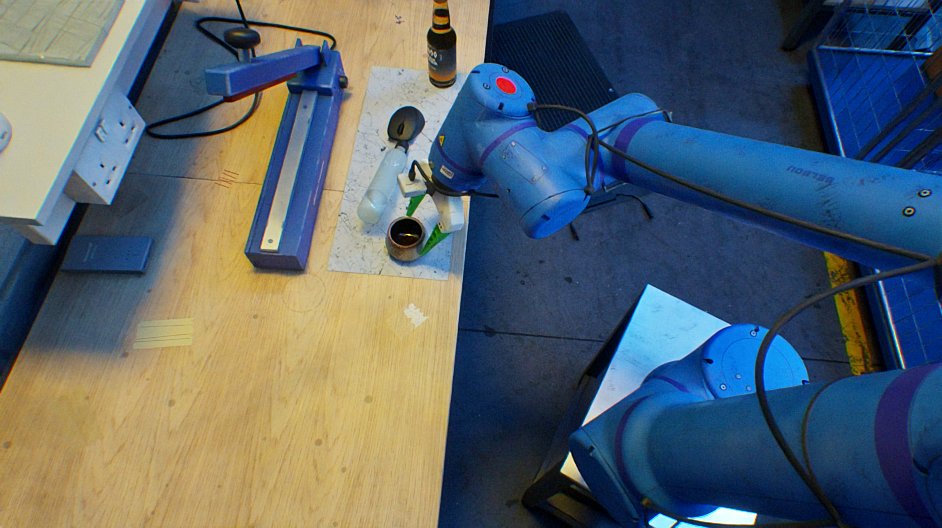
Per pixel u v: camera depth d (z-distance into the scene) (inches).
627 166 27.98
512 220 83.85
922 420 13.44
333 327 38.12
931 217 16.91
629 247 82.41
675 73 98.60
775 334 15.24
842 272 81.68
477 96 28.60
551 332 76.01
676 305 47.12
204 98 46.82
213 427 34.91
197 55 48.97
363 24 51.40
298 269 39.54
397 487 33.69
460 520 65.18
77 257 39.19
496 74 29.77
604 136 29.13
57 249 43.00
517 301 77.92
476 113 29.09
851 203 18.80
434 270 40.26
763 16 105.96
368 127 45.96
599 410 42.92
